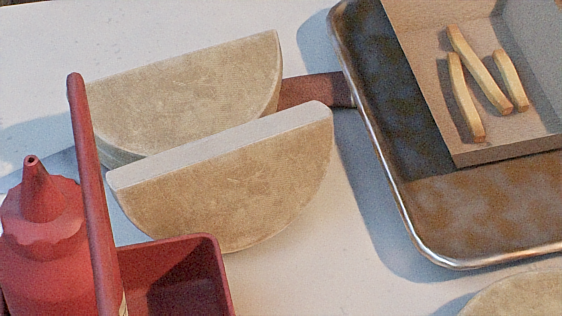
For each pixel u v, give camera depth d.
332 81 0.760
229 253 0.684
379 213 0.705
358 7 0.798
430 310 0.661
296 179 0.667
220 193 0.652
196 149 0.654
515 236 0.695
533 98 0.765
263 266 0.679
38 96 0.763
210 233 0.661
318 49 0.796
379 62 0.787
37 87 0.768
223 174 0.648
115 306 0.427
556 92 0.758
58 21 0.809
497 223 0.701
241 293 0.666
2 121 0.748
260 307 0.661
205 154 0.646
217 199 0.653
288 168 0.662
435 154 0.735
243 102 0.681
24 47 0.792
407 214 0.675
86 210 0.455
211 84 0.685
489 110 0.758
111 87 0.685
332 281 0.673
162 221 0.647
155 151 0.670
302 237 0.693
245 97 0.683
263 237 0.675
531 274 0.644
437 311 0.661
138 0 0.824
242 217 0.663
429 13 0.801
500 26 0.809
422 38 0.800
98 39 0.798
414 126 0.750
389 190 0.717
